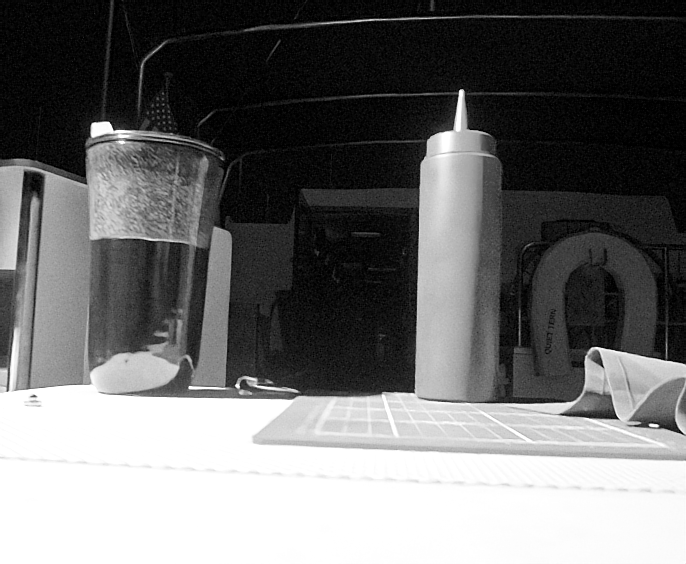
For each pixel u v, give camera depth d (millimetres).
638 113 3965
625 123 4142
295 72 3445
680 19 2810
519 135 4544
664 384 284
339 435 245
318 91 3763
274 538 144
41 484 170
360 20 2913
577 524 154
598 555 139
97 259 399
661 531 150
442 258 411
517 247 5673
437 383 404
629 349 2580
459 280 406
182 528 148
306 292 5563
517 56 3270
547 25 2966
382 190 5816
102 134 396
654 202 5630
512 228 5700
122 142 391
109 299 391
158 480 176
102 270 395
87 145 411
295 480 180
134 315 388
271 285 5809
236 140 4469
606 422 317
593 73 3438
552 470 201
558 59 3285
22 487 168
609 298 3754
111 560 132
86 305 948
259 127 4254
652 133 4287
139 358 388
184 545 139
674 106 3825
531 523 154
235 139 4444
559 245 2641
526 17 2862
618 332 2646
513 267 5667
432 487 177
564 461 217
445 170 416
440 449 227
